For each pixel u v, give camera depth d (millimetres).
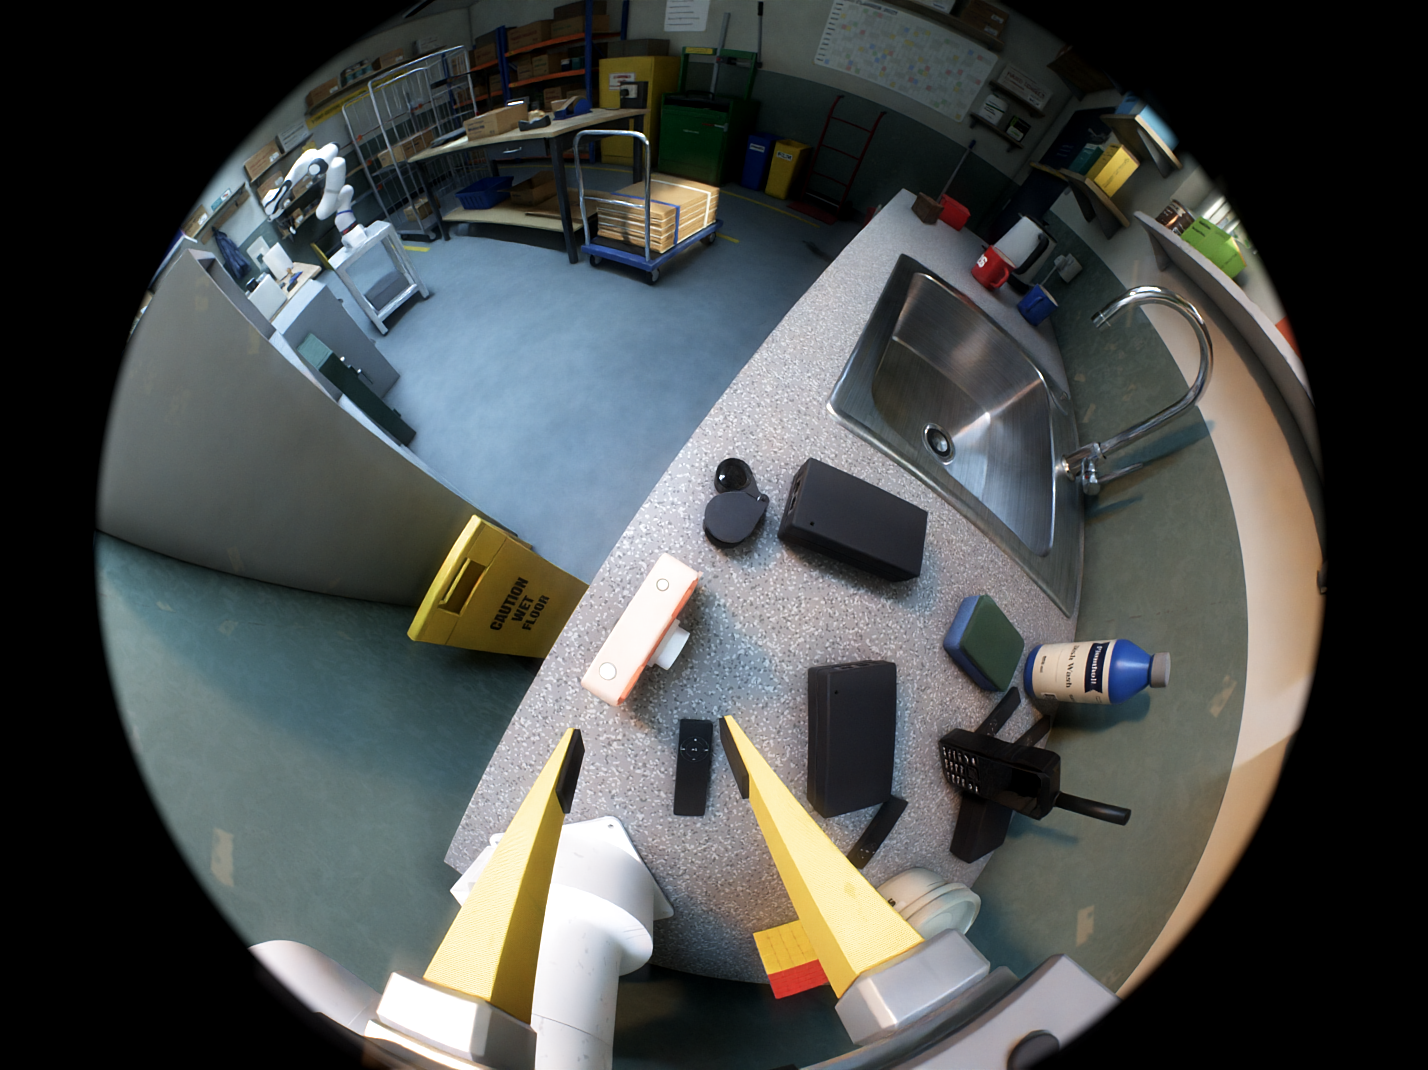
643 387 1336
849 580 287
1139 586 225
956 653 269
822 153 1581
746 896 206
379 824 164
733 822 227
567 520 1174
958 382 605
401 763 273
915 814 240
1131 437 241
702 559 275
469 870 147
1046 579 322
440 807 259
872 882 217
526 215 1333
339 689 278
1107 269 295
